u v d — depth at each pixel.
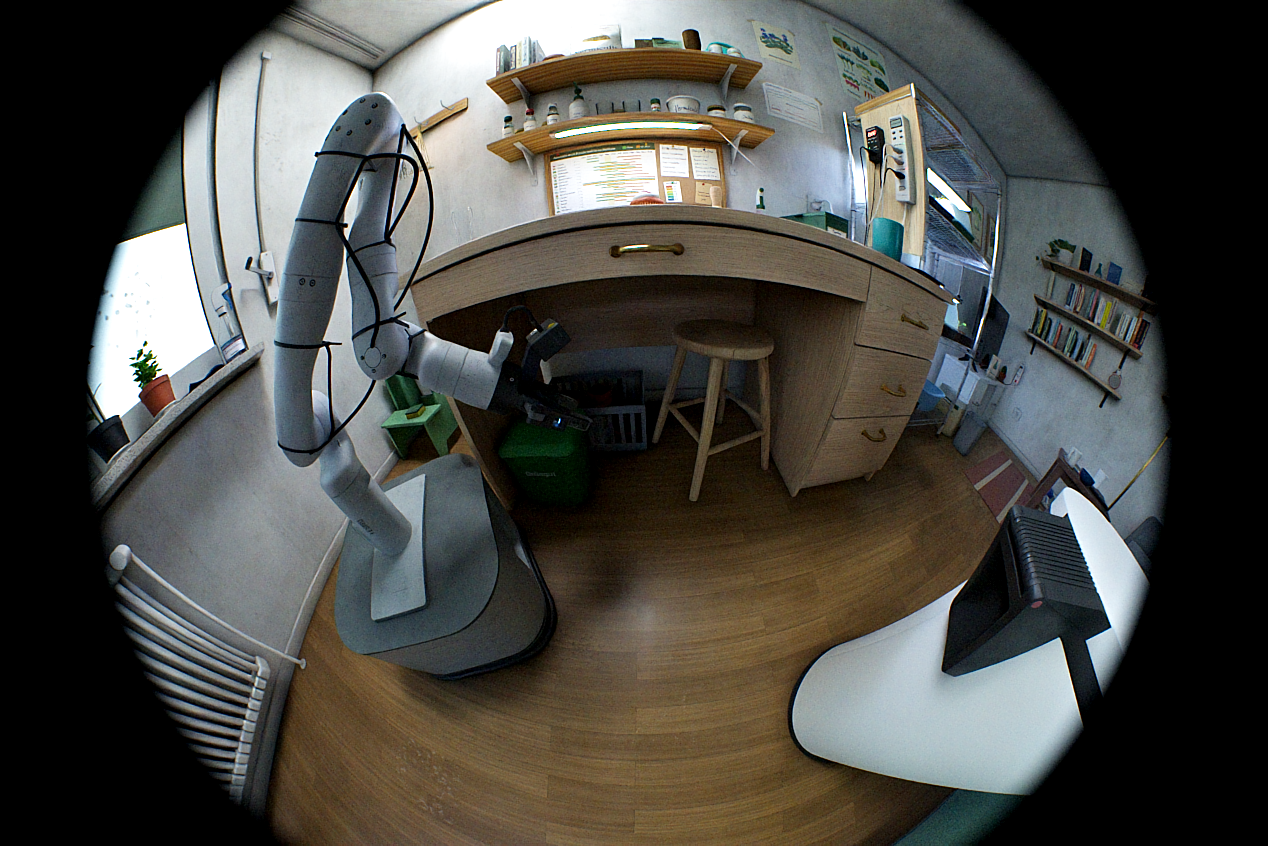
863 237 0.640
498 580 0.330
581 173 0.631
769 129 0.350
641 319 0.962
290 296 0.077
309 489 0.444
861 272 0.298
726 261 0.336
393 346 0.201
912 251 0.352
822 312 0.496
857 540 0.544
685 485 0.830
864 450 0.580
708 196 0.677
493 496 0.545
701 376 1.179
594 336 1.007
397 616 0.228
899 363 0.399
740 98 0.347
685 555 0.632
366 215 0.114
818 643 0.355
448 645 0.248
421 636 0.215
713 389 0.621
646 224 0.308
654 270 0.354
